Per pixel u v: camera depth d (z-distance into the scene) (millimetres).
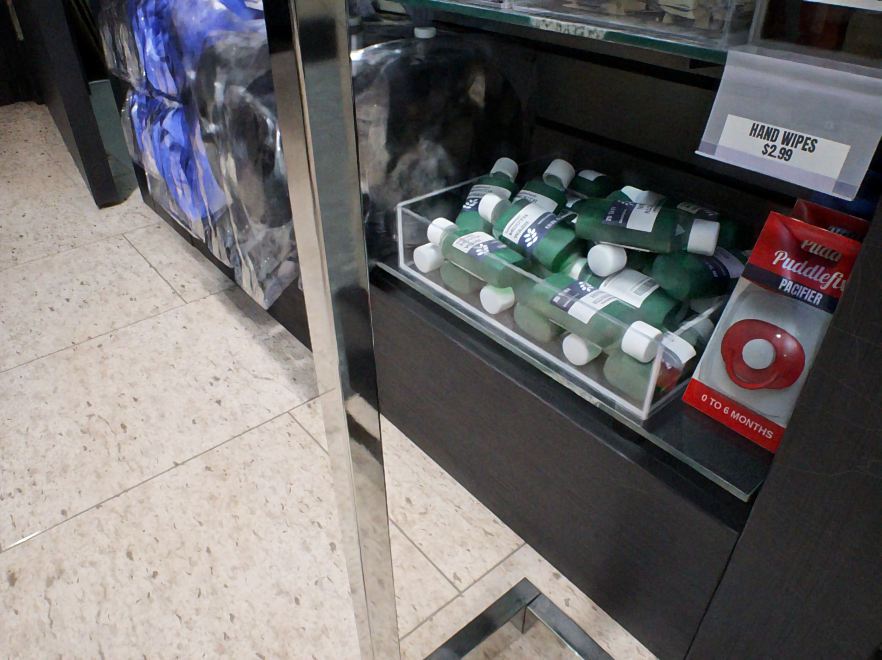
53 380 784
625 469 442
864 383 288
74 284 976
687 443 449
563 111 655
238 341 850
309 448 689
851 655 348
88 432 708
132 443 694
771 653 395
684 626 455
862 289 273
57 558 572
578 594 544
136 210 1200
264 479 652
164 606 534
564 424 476
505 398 523
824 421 310
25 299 941
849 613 339
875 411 289
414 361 620
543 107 674
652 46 305
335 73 187
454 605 536
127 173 1360
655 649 493
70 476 654
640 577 474
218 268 1014
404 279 569
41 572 560
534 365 471
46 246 1082
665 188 597
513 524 591
